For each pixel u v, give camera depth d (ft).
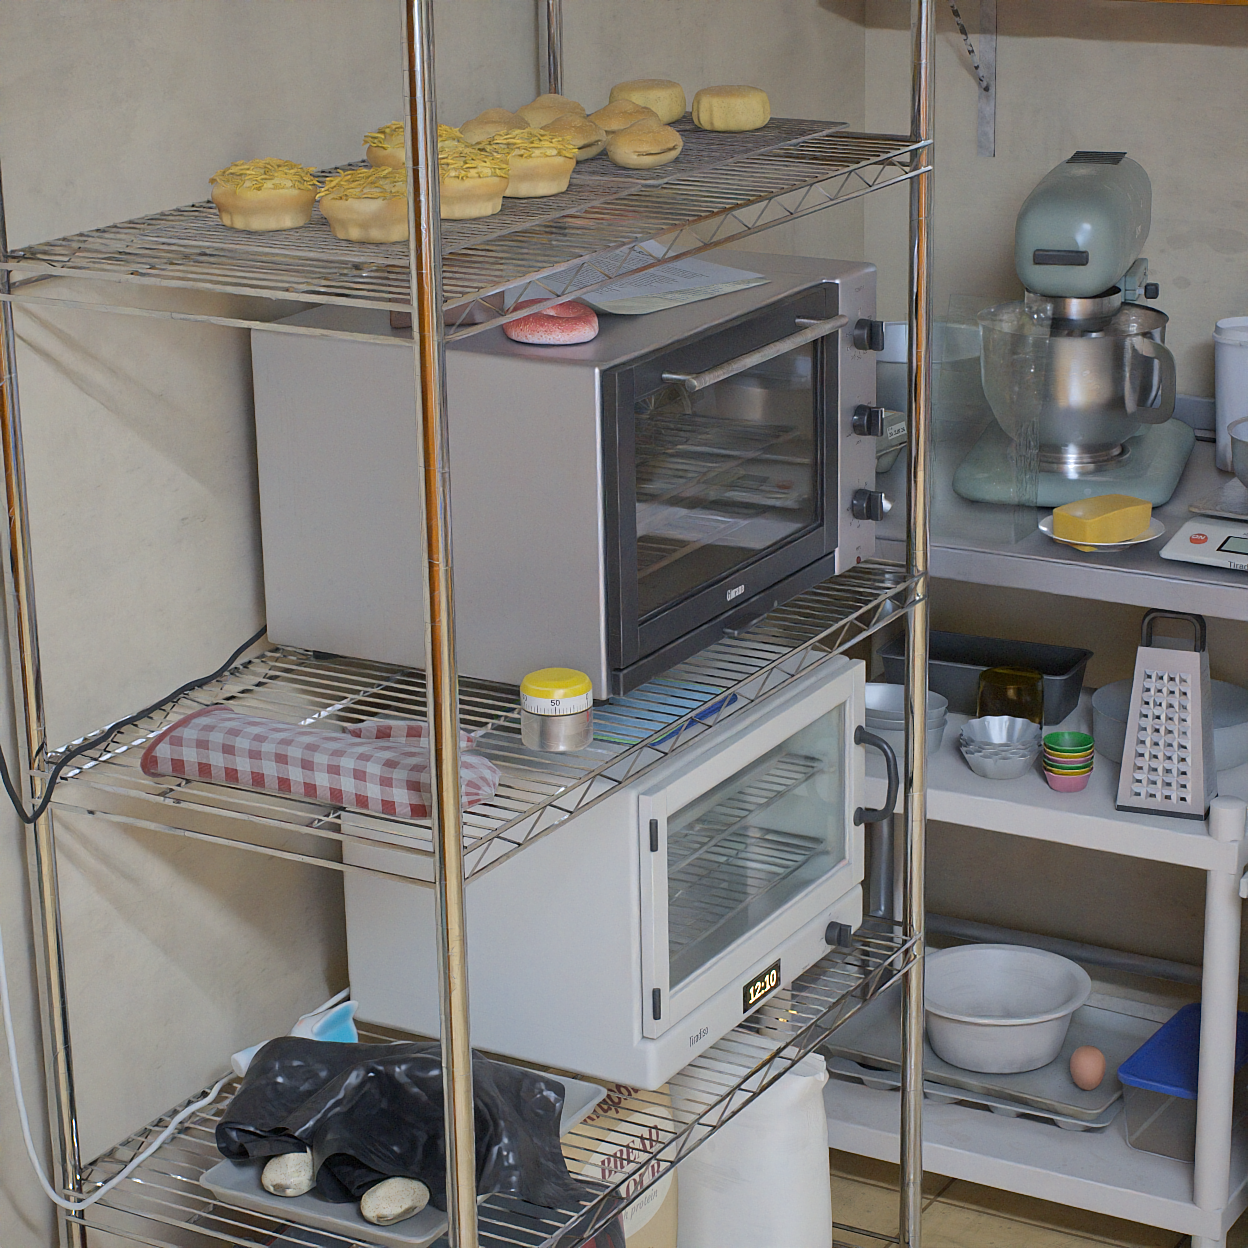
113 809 9.238
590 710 8.751
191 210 8.959
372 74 9.870
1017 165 12.713
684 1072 10.733
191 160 9.133
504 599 9.037
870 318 10.036
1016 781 11.695
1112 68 12.392
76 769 8.933
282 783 8.366
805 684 10.194
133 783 9.305
